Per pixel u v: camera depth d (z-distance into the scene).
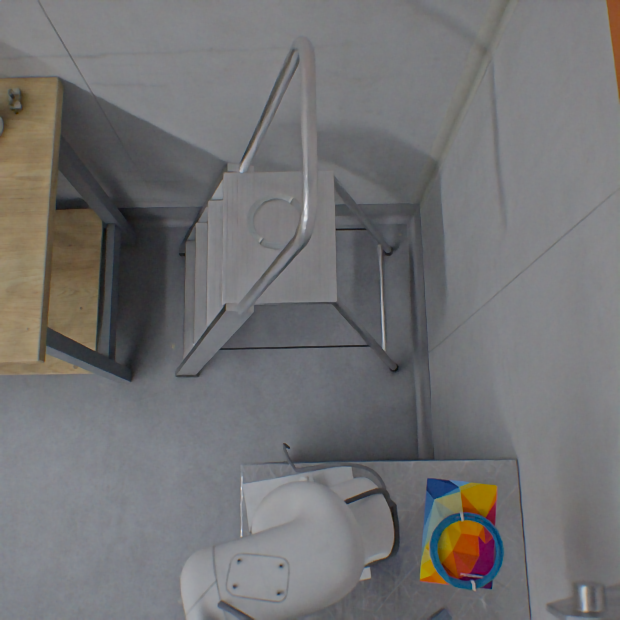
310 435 2.174
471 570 1.189
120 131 1.707
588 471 0.926
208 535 2.107
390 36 1.341
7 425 2.181
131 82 1.488
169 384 2.210
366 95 1.557
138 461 2.156
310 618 1.172
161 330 2.250
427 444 2.138
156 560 2.091
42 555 2.094
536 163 1.113
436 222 1.954
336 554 0.609
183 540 2.104
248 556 0.616
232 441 2.170
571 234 0.973
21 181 1.403
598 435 0.893
